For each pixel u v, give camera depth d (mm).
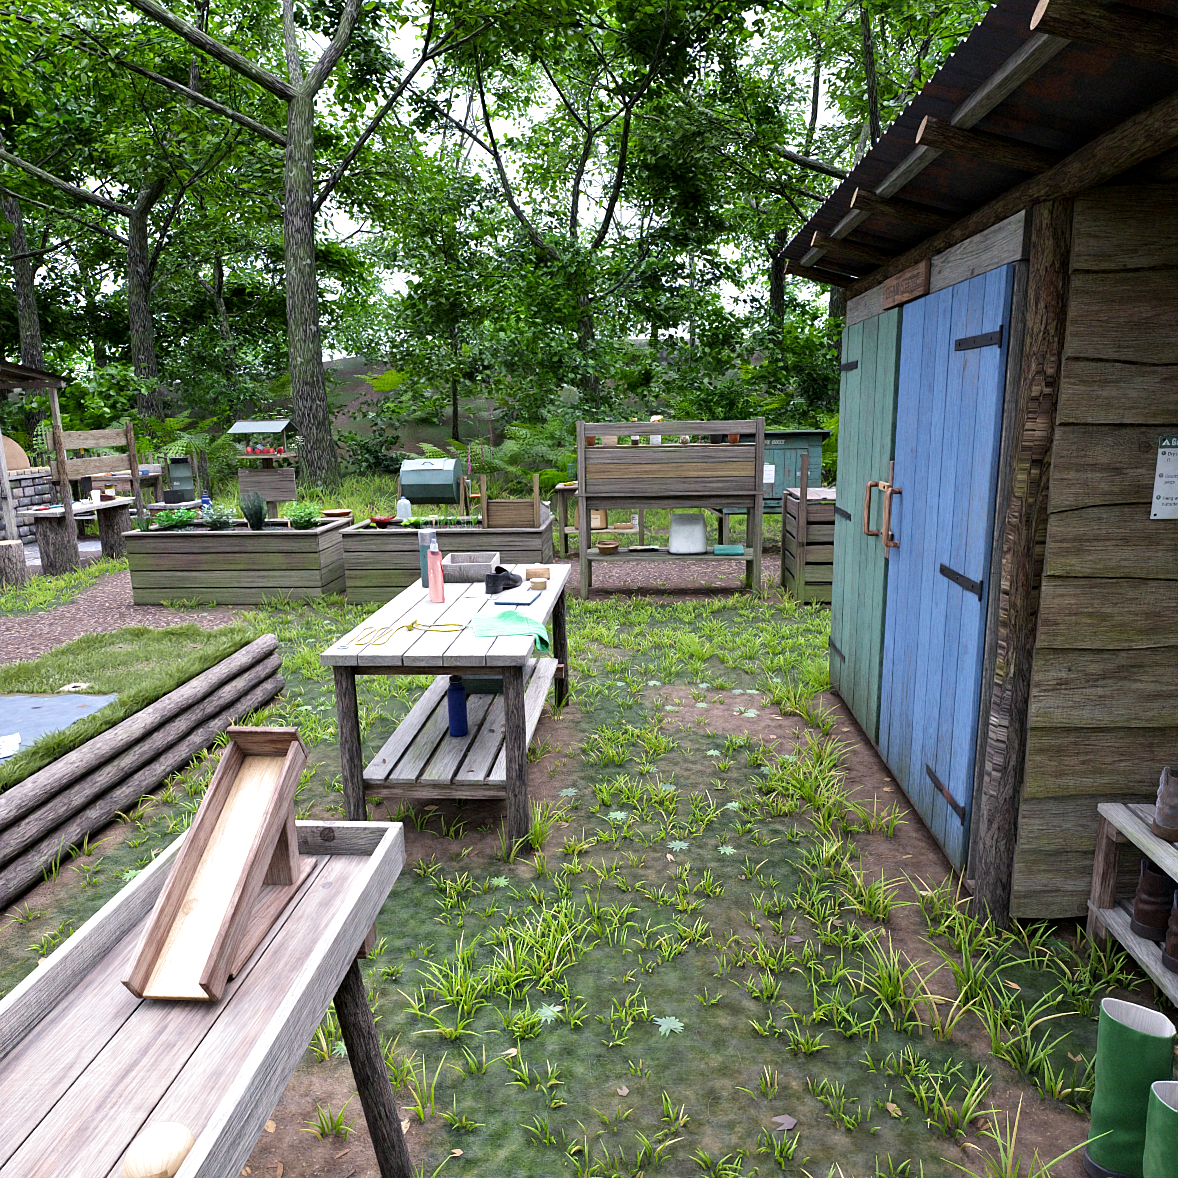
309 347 13731
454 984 2227
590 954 2395
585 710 4316
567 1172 1714
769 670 4891
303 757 1637
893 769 3240
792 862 2851
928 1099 1876
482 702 3707
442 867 2867
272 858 1622
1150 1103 1436
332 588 7006
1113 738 2301
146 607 6830
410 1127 1830
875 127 15230
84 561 9045
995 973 2206
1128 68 1701
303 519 7409
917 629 2939
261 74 12759
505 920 2561
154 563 6825
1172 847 2068
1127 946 2167
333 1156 1763
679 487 6559
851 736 3914
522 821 2907
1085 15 1417
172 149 15237
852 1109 1855
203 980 1279
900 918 2531
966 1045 2030
